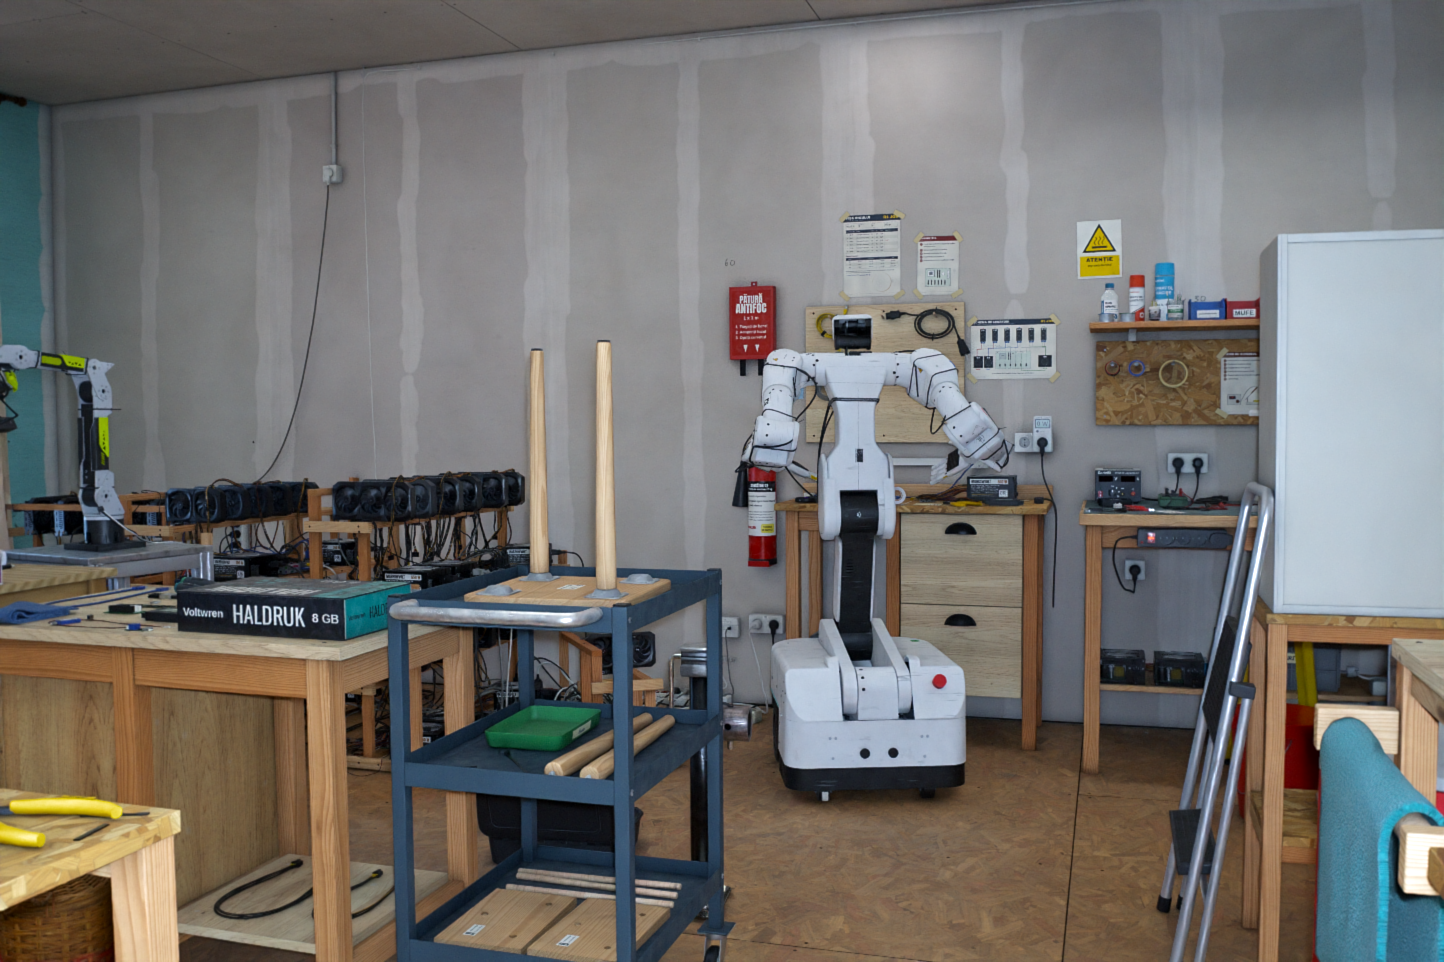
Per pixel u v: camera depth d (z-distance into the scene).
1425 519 2.255
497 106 5.031
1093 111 4.365
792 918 2.749
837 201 4.647
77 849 0.893
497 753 2.233
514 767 2.142
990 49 4.458
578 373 4.982
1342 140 4.134
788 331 4.725
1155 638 4.389
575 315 4.974
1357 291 2.270
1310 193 4.172
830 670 3.607
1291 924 2.665
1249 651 2.337
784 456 3.760
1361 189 4.125
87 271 5.674
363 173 5.225
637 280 4.891
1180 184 4.293
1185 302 4.307
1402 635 2.265
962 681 3.608
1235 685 2.303
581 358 4.975
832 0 4.406
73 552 3.068
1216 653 2.654
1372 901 0.968
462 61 5.068
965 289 4.525
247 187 5.397
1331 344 2.288
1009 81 4.444
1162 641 4.382
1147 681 4.100
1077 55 4.372
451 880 2.532
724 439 4.818
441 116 5.107
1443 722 1.103
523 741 2.251
